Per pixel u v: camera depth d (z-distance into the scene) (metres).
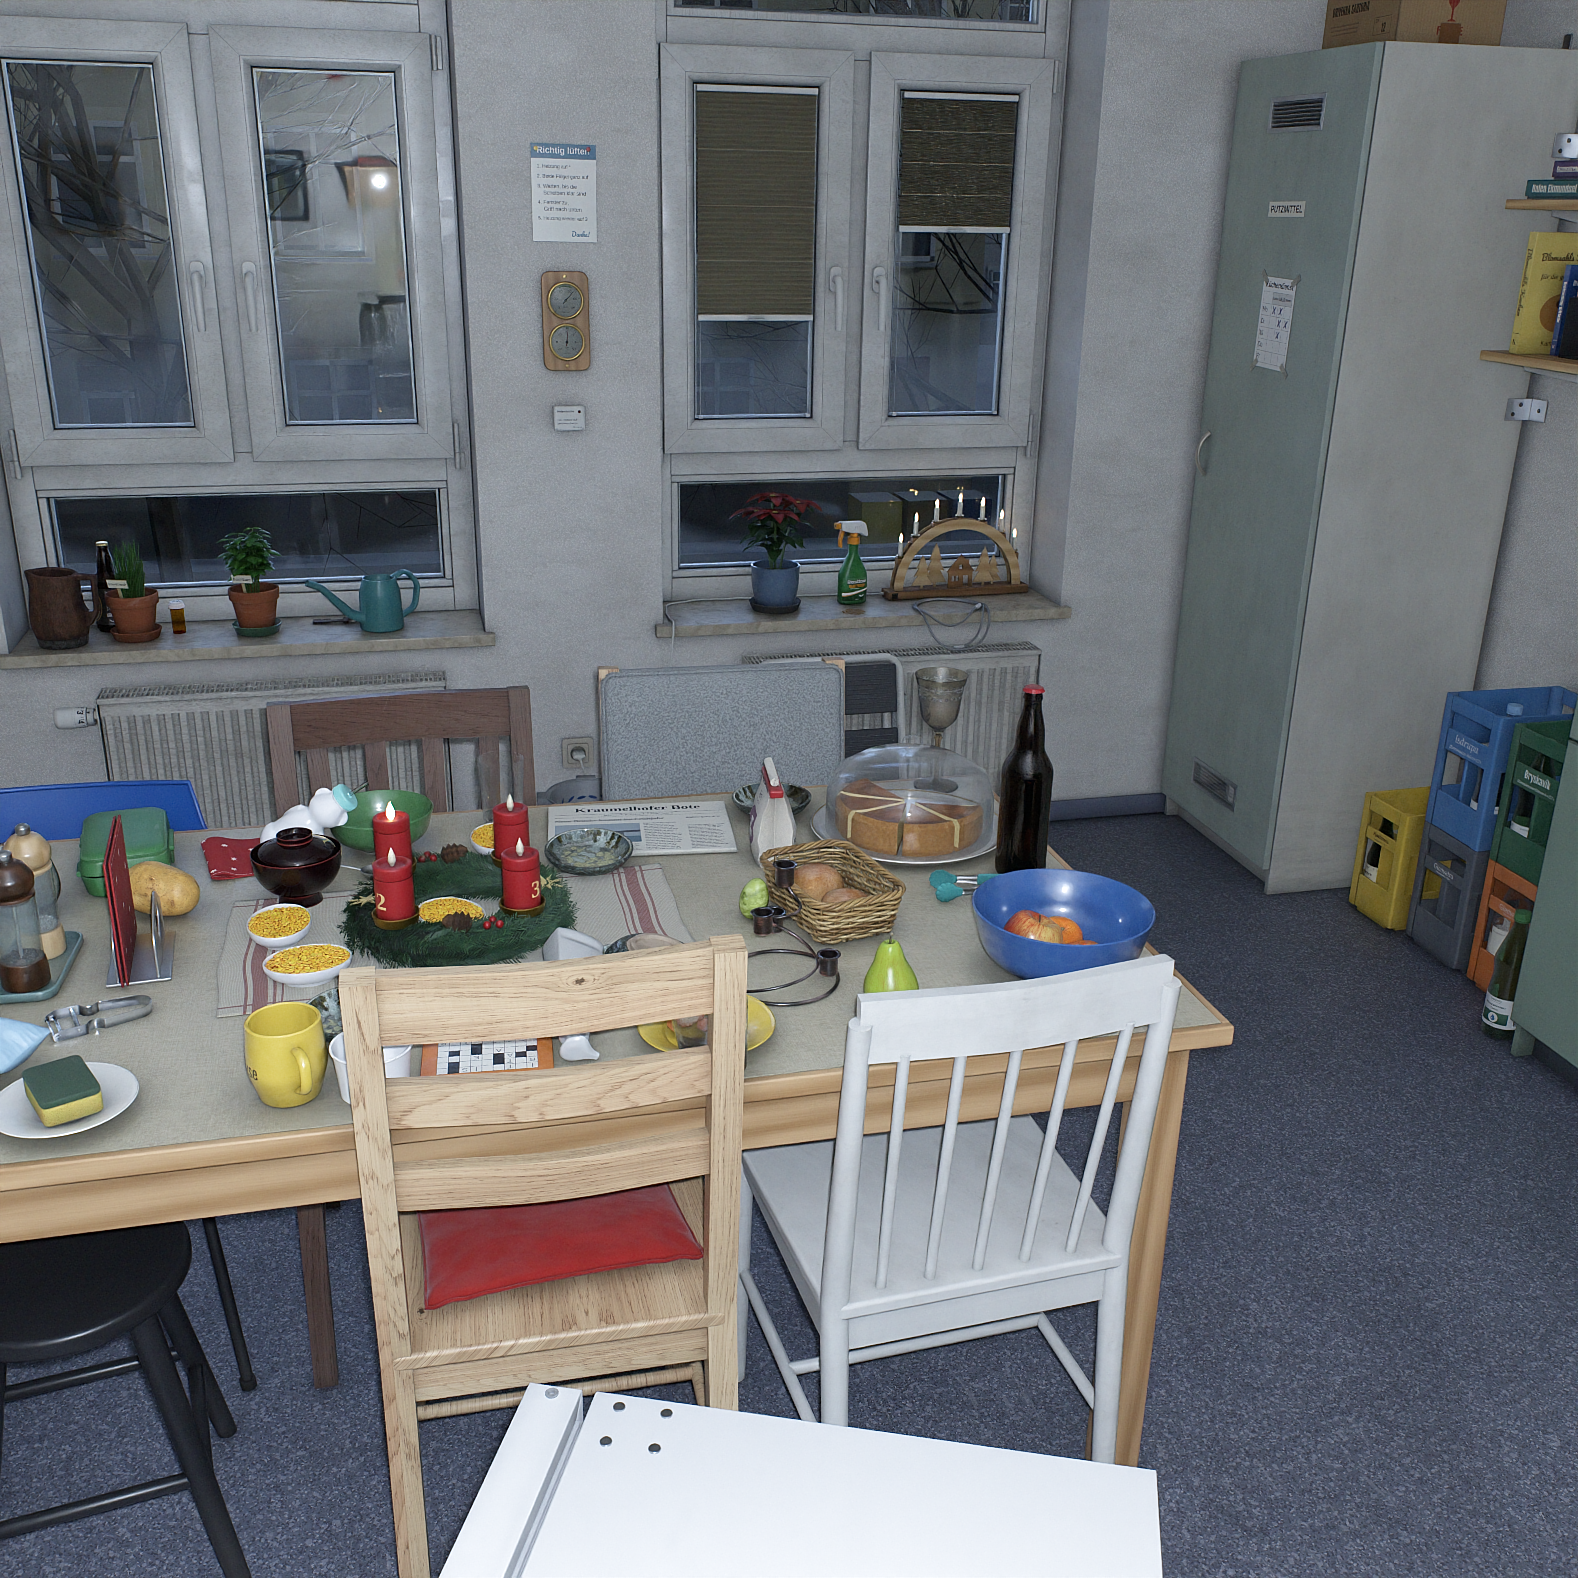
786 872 1.929
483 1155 1.747
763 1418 1.111
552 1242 1.865
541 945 2.007
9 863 1.858
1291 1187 2.835
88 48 3.440
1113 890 2.041
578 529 3.869
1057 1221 1.985
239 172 3.597
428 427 3.896
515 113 3.504
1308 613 3.766
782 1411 2.290
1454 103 3.402
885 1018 1.653
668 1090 1.656
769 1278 2.571
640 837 2.384
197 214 3.606
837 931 2.053
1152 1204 2.002
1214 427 4.081
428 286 3.781
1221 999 3.499
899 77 3.874
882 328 4.028
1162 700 4.445
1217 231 3.996
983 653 4.112
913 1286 1.861
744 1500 1.041
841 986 1.963
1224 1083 3.165
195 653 3.722
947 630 4.207
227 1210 1.694
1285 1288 2.570
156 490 3.821
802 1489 1.050
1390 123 3.383
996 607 4.228
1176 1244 2.674
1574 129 3.491
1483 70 3.391
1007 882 2.057
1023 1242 1.896
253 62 3.532
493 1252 1.852
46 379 3.671
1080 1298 1.946
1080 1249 1.933
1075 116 3.957
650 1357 1.824
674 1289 1.847
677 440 4.058
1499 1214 2.770
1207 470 4.132
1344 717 3.898
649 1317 1.800
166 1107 1.679
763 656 4.049
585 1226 1.887
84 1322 1.785
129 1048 1.792
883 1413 2.290
